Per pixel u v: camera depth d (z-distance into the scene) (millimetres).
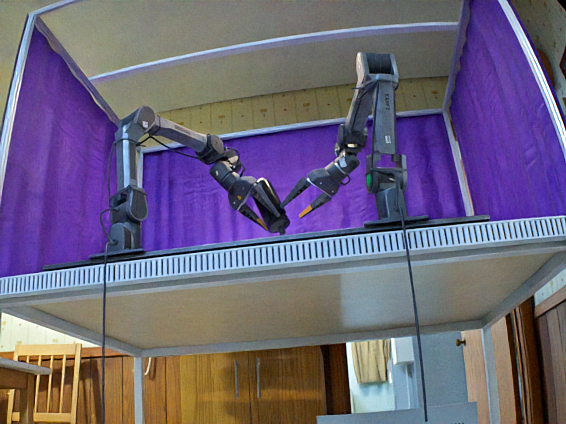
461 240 951
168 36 2521
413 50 2629
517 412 2394
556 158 1086
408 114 2153
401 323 1820
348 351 6580
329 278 1217
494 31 1314
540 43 1724
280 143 2294
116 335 1818
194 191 2327
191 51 2651
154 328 1717
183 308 1454
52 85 1670
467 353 3313
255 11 2365
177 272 1073
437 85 2833
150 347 2097
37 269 1501
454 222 1006
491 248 971
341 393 2501
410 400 5000
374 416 1255
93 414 2770
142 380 2105
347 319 1700
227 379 2209
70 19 2320
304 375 2142
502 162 1549
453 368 4669
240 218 2244
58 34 2417
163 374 2743
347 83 2958
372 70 1104
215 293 1309
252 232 2212
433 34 2481
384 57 1095
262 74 2872
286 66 2803
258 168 2292
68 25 2361
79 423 2774
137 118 1288
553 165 1104
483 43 1467
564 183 1066
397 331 1909
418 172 2101
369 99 1227
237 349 2037
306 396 2118
